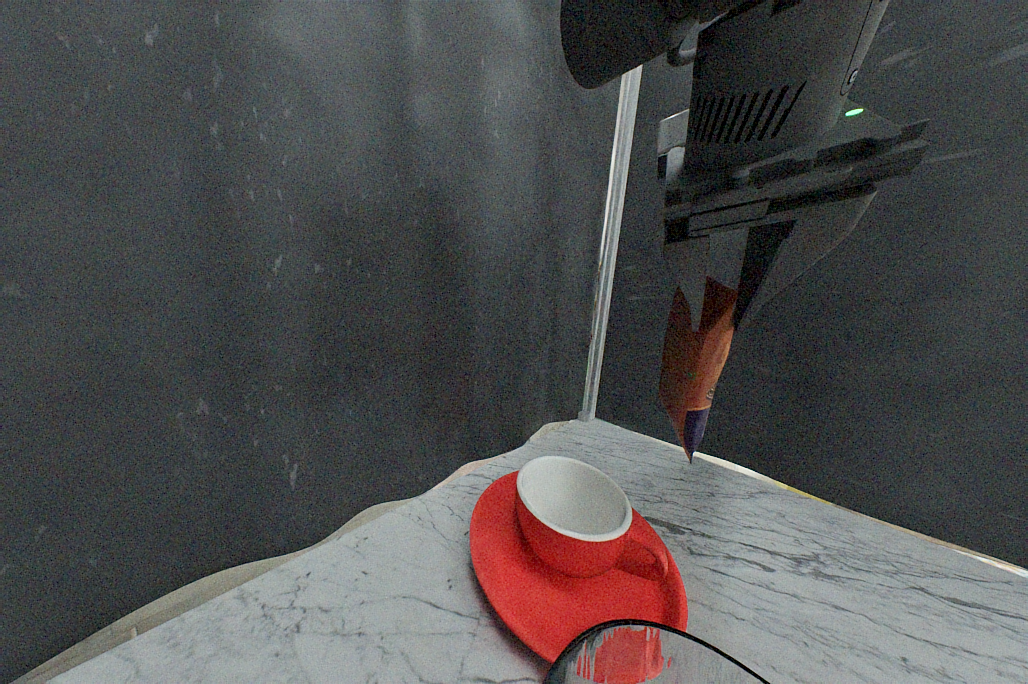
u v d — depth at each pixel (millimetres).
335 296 176
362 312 195
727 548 209
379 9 171
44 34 100
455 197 230
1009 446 215
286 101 141
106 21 108
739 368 344
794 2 85
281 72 138
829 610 166
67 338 112
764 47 90
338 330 181
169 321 132
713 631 149
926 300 236
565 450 353
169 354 134
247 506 162
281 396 160
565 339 430
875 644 149
